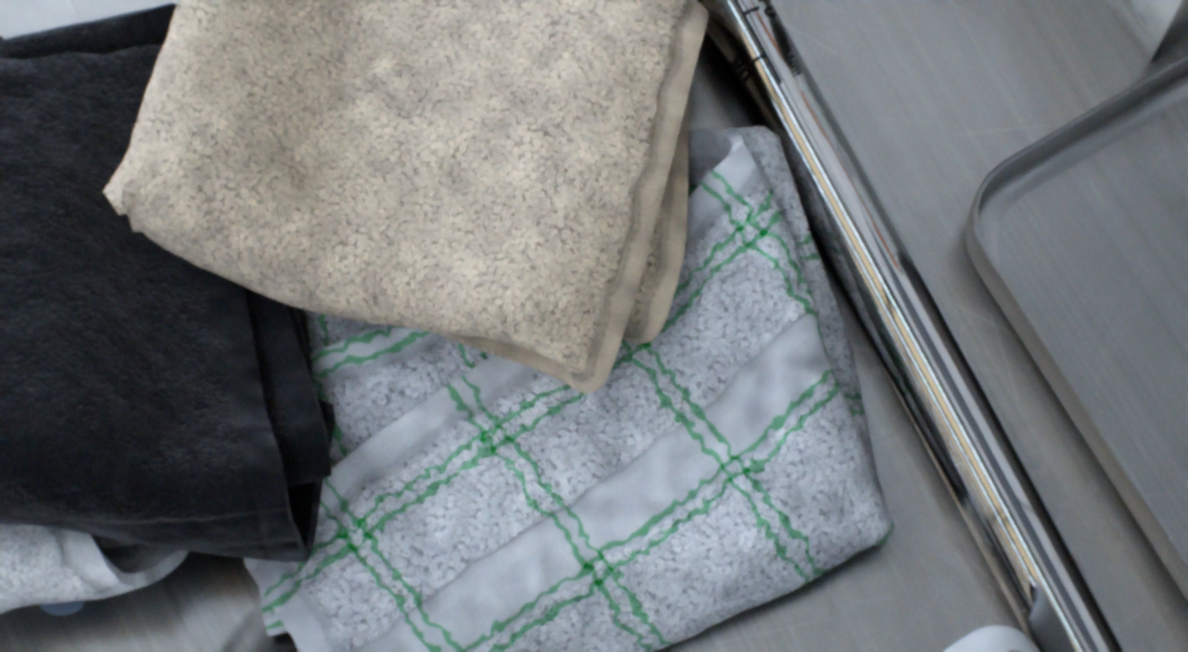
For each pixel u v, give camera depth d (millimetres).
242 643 999
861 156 1035
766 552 976
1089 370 1012
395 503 978
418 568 970
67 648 998
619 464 982
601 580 971
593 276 960
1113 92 1041
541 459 981
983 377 1019
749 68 1016
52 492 936
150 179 963
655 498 978
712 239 990
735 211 988
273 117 980
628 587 973
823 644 1000
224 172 964
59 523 948
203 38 986
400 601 969
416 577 970
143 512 941
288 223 966
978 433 990
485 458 981
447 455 981
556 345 959
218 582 1003
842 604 1003
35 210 978
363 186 976
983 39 1045
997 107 1039
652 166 976
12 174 985
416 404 989
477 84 990
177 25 989
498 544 970
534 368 985
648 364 989
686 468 980
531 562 969
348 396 990
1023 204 1024
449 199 972
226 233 964
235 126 973
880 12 1046
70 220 981
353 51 1003
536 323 957
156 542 954
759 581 979
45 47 1025
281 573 983
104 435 941
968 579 1005
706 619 983
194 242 968
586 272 960
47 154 994
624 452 983
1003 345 1022
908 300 999
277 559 969
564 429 985
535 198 968
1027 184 1024
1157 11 1010
